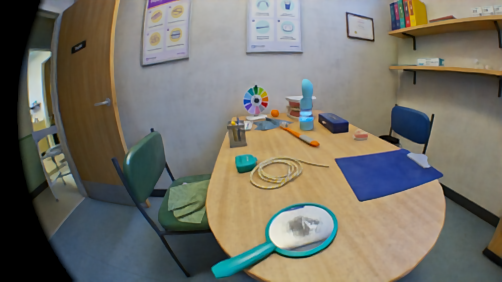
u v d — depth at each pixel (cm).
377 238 22.7
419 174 39.6
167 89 99.6
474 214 67.6
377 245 21.1
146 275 35.9
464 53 82.4
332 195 37.0
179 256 60.4
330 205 33.5
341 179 43.4
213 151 120.6
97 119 65.2
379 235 23.2
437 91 115.3
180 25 91.7
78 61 46.8
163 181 110.3
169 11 85.3
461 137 93.1
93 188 66.0
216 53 106.4
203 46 102.1
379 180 40.4
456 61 91.4
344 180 42.8
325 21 124.9
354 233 24.9
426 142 90.3
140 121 95.4
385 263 17.0
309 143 67.4
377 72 151.1
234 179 43.6
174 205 53.9
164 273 43.9
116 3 53.1
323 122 89.8
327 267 18.4
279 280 16.2
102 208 63.7
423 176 38.2
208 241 79.3
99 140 67.9
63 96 42.1
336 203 34.0
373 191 36.3
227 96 115.8
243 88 118.2
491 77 62.9
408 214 26.6
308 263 19.4
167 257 56.0
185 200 58.6
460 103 93.3
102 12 48.4
